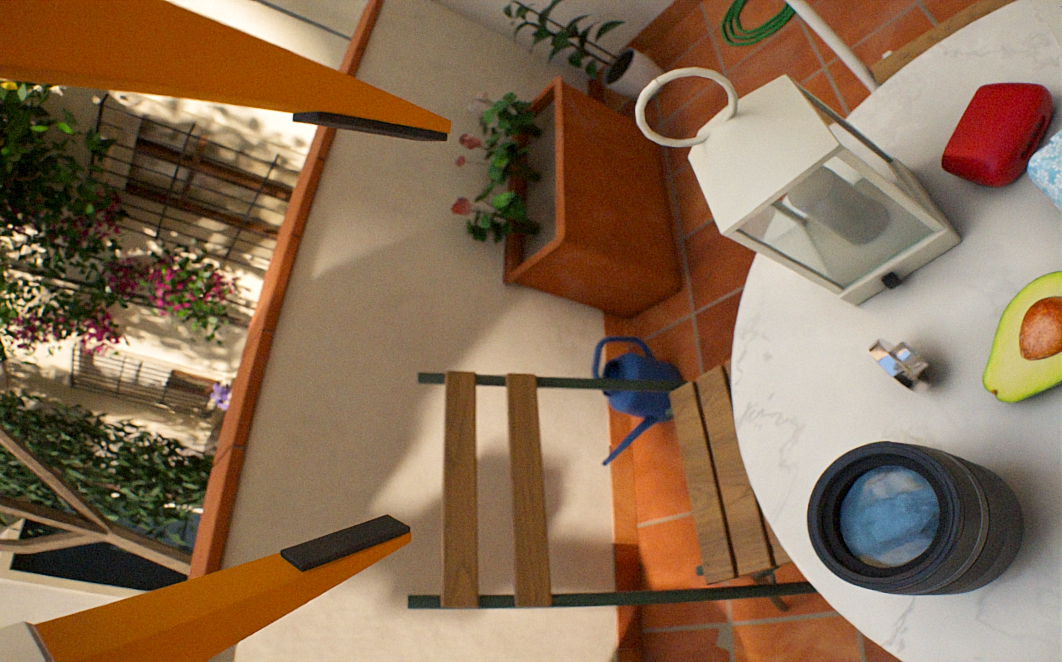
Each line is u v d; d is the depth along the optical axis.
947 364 0.461
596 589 1.551
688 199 1.997
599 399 1.857
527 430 0.983
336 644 1.154
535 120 2.154
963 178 0.474
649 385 1.080
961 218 0.485
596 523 1.646
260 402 1.292
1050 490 0.371
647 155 2.134
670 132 2.200
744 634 1.322
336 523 1.269
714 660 1.358
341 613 1.189
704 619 1.423
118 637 0.107
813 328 0.579
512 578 1.437
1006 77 0.478
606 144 2.005
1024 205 0.442
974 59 0.508
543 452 1.655
